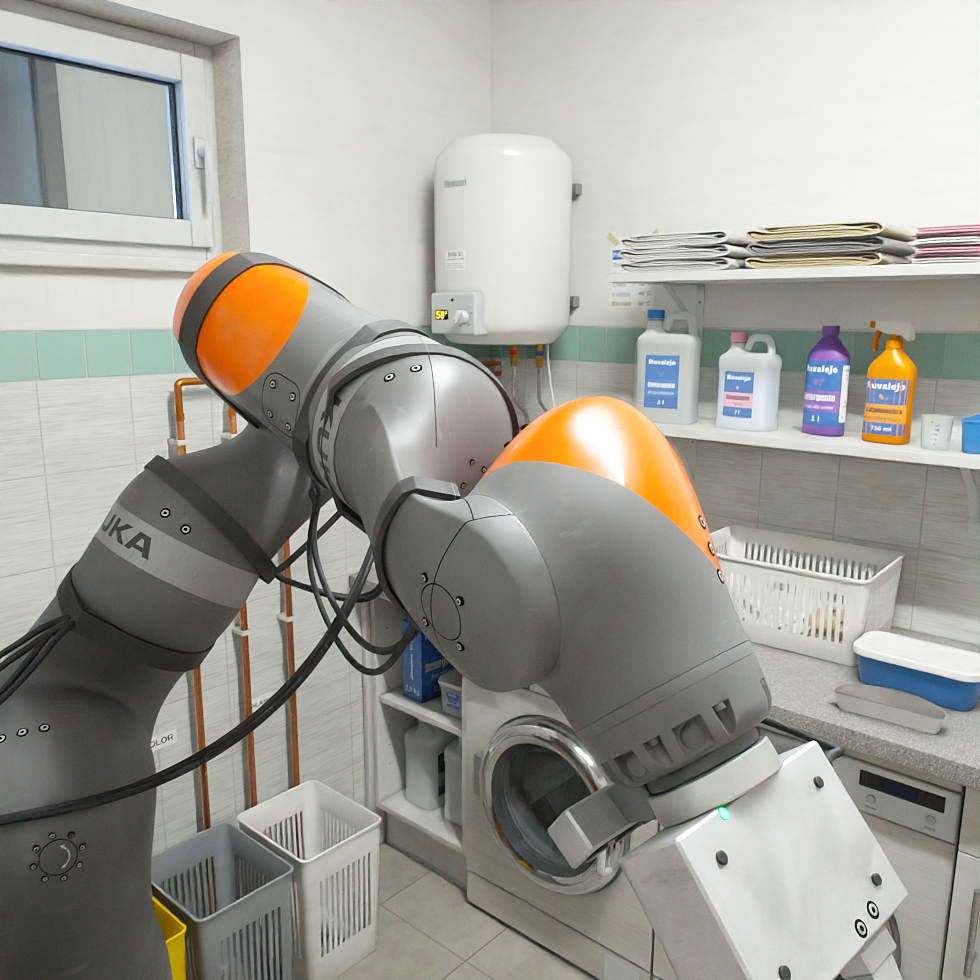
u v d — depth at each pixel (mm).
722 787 413
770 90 2147
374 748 2681
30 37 1813
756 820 417
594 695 427
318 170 2278
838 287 2109
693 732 412
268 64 2128
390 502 468
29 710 685
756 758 421
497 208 2293
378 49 2370
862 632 1877
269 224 2190
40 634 726
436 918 2437
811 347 2174
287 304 644
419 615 458
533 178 2293
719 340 2332
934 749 1536
